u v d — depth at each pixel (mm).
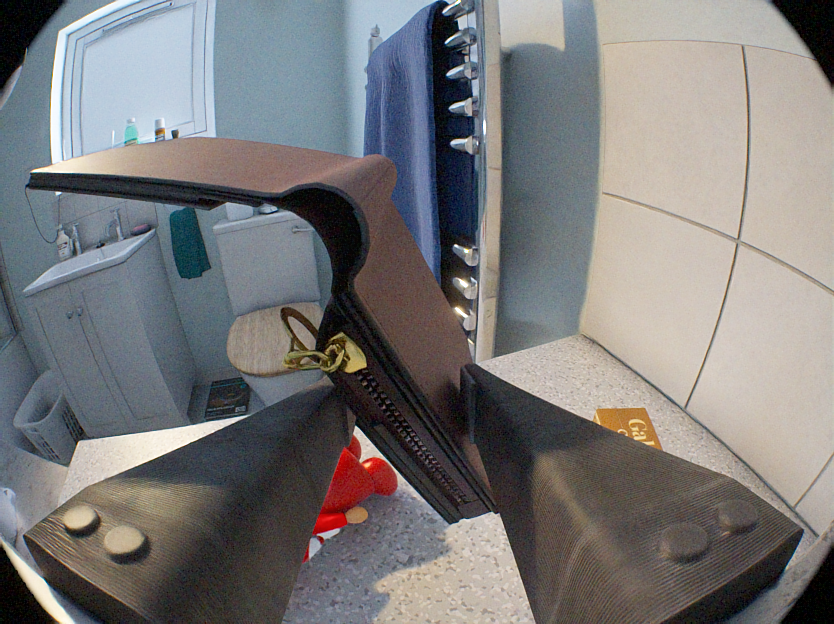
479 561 172
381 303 69
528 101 380
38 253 1035
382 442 74
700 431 233
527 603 144
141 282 1093
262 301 1456
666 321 268
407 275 104
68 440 1053
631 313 307
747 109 139
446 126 454
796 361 145
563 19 274
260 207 1455
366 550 180
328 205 64
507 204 483
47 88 707
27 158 808
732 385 205
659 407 267
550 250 419
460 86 382
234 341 1179
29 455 292
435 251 450
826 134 82
